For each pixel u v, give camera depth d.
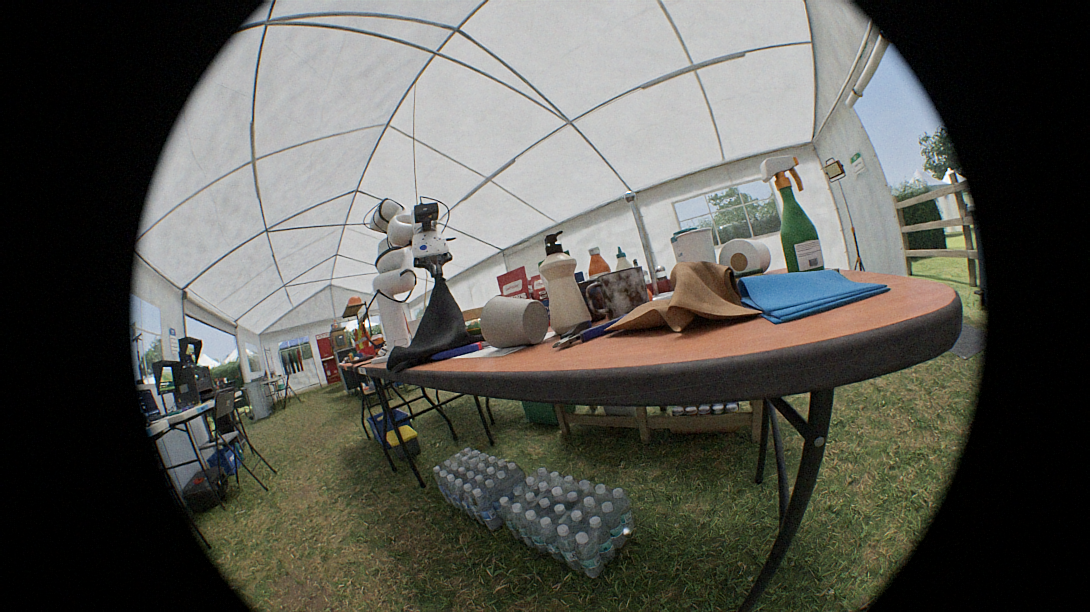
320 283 5.762
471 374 0.291
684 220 3.253
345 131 1.660
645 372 0.165
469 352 0.482
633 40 1.369
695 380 0.144
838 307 0.128
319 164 1.796
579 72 1.790
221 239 1.075
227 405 0.702
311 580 0.264
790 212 0.300
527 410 1.742
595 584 0.452
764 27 0.768
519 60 1.641
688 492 0.728
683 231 0.665
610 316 0.437
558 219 4.446
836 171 1.231
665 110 2.138
